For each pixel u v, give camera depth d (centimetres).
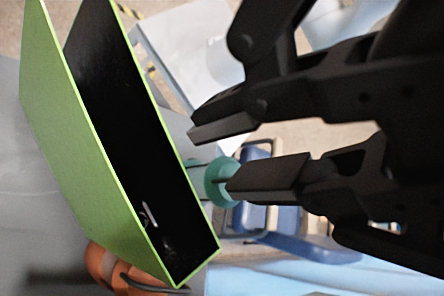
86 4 23.1
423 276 117.1
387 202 6.3
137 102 23.5
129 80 22.9
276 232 102.6
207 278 113.6
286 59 7.2
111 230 26.9
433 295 83.5
